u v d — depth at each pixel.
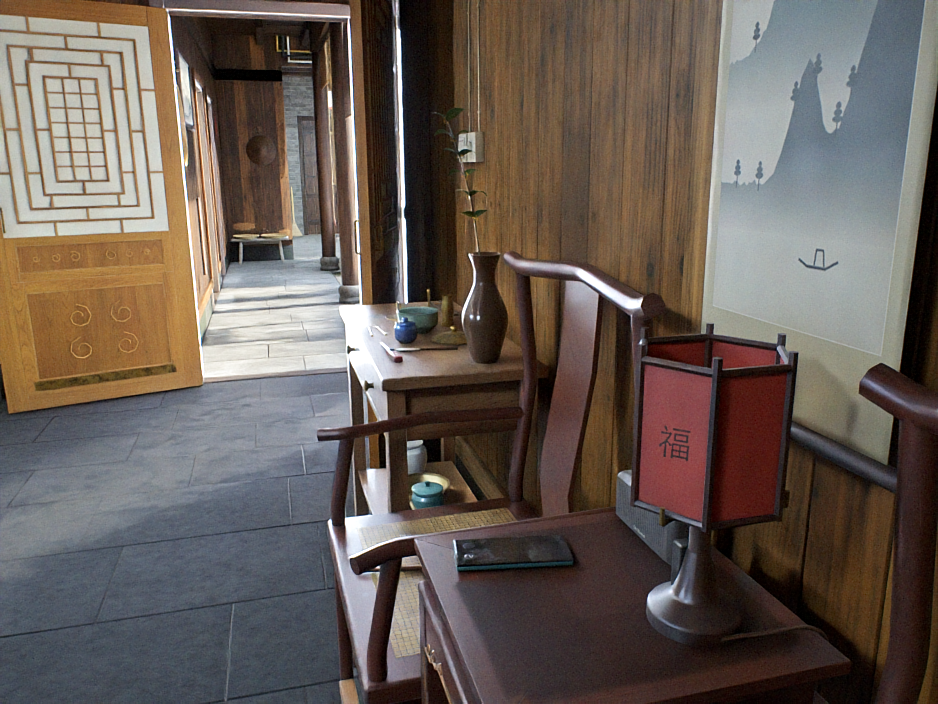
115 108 3.955
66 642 2.057
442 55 2.689
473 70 2.324
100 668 1.948
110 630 2.109
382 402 1.805
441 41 2.689
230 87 10.021
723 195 1.024
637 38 1.319
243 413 3.977
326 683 1.884
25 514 2.828
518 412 1.721
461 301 2.673
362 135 2.492
